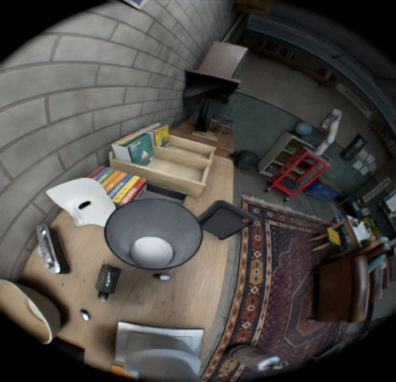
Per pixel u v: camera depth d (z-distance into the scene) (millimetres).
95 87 177
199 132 871
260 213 1456
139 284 203
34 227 165
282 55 704
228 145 893
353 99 877
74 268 173
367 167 1701
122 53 138
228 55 383
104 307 128
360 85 581
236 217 266
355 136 1373
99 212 276
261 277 857
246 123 1843
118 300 156
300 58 710
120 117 350
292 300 663
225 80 530
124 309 142
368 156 1517
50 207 219
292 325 402
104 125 305
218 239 347
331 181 2222
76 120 200
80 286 146
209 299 209
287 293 731
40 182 175
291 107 1448
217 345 279
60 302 86
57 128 164
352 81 606
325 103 1187
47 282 109
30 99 64
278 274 897
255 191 1758
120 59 154
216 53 380
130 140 370
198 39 279
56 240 184
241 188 1718
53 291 99
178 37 195
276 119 1674
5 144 65
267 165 2025
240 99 1547
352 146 1469
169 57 291
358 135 1306
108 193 284
